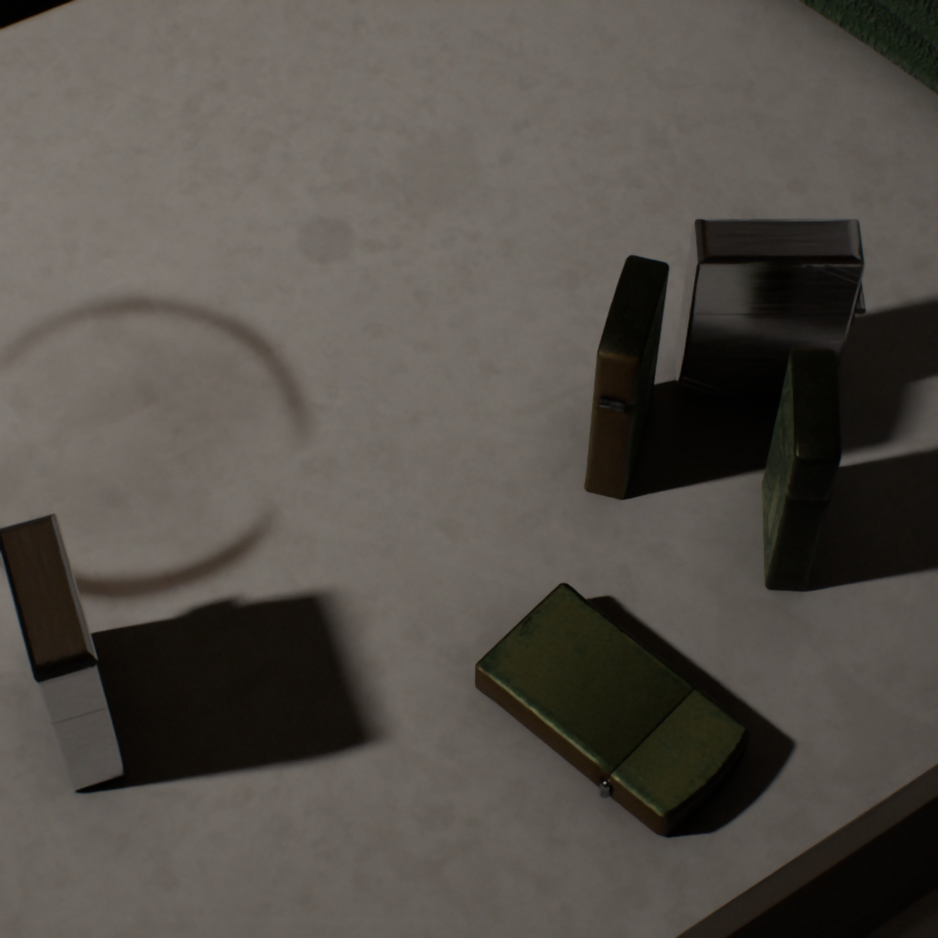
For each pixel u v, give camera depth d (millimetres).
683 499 531
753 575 520
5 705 500
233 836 483
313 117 595
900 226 577
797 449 474
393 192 582
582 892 477
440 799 488
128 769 492
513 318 560
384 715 499
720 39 612
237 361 552
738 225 508
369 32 612
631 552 523
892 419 544
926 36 600
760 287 511
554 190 582
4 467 534
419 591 517
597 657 496
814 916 461
